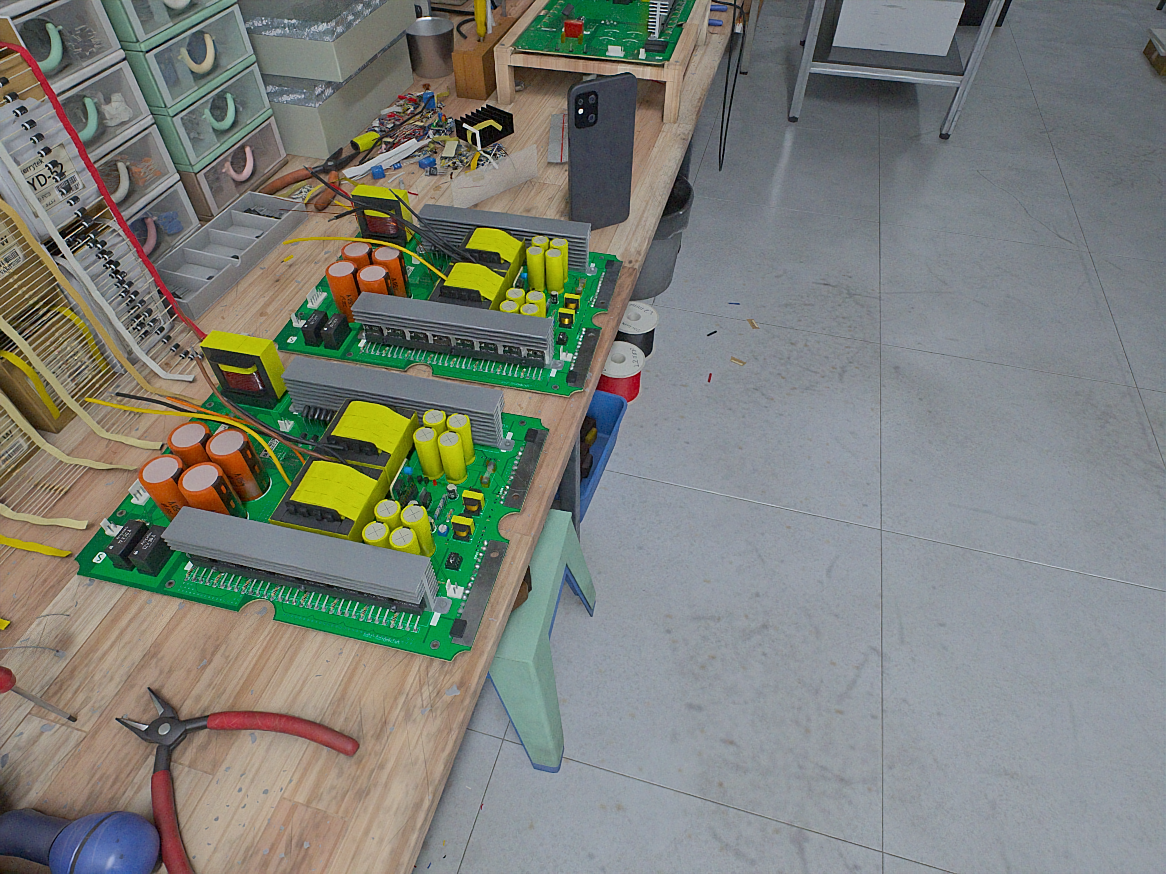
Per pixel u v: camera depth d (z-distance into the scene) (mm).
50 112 527
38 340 570
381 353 667
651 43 992
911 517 1459
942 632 1288
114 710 446
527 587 924
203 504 498
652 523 1449
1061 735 1165
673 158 931
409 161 922
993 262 2065
